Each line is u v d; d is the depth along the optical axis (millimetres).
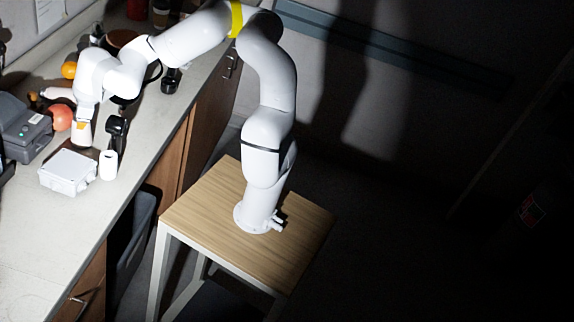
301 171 2871
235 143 2895
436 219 2881
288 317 2151
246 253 1300
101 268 1336
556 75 2183
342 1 2373
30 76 1513
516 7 2230
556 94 2229
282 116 1095
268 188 1163
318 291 2292
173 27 1063
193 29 1027
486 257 2712
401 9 2341
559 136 2384
